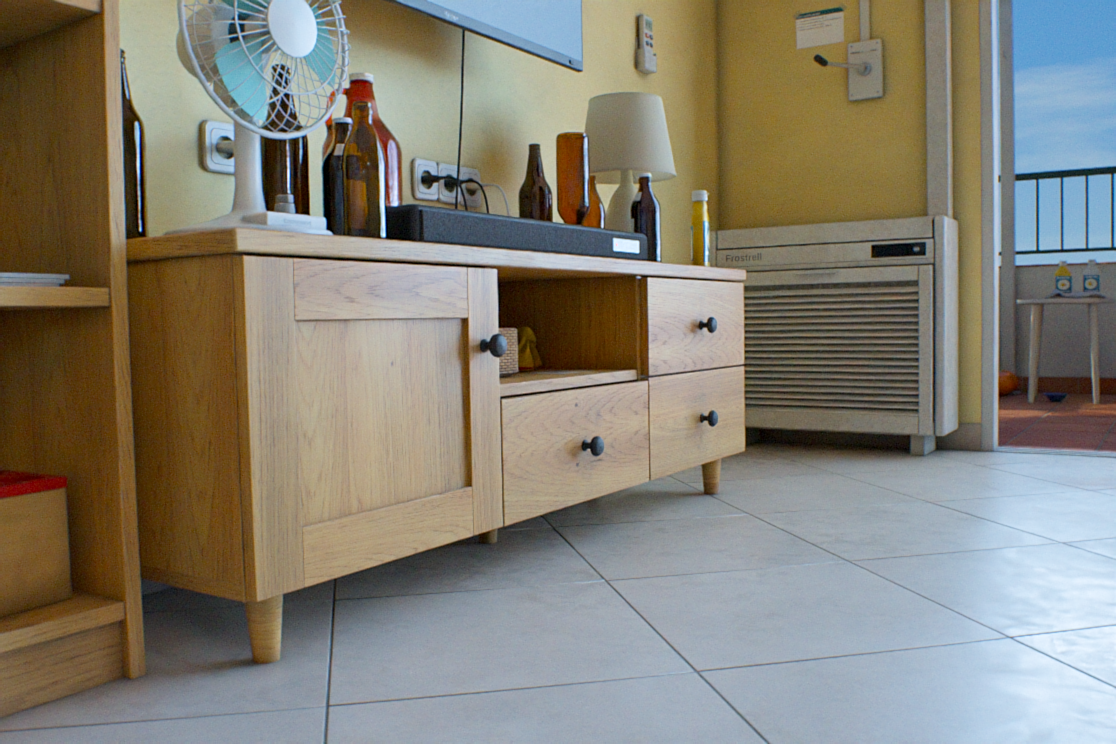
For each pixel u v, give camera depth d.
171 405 1.128
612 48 2.583
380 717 0.978
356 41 1.799
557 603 1.370
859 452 2.811
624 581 1.478
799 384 2.888
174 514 1.137
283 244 1.092
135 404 1.167
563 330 1.911
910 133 2.831
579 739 0.919
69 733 0.941
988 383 2.758
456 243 1.460
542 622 1.284
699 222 2.149
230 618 1.320
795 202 3.033
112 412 1.075
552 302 1.921
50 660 1.022
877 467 2.527
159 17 1.453
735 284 2.159
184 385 1.113
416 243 1.279
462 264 1.365
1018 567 1.498
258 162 1.251
